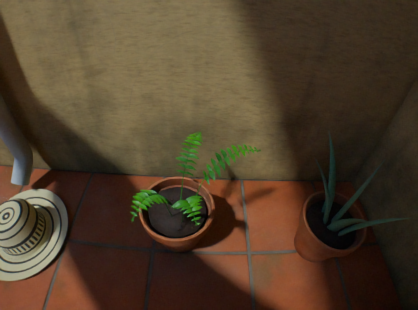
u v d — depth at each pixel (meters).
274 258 0.663
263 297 0.577
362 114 0.659
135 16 0.471
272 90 0.613
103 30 0.490
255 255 0.670
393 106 0.630
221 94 0.626
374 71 0.551
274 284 0.604
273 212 0.785
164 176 0.879
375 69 0.546
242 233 0.723
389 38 0.479
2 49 0.493
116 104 0.646
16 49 0.499
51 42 0.498
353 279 0.605
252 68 0.569
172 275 0.613
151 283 0.591
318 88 0.602
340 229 0.568
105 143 0.757
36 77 0.566
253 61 0.555
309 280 0.610
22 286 0.525
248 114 0.673
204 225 0.590
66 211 0.712
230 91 0.619
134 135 0.732
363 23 0.462
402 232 0.588
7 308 0.472
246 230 0.734
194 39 0.516
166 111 0.666
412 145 0.578
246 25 0.490
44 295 0.521
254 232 0.727
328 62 0.545
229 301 0.568
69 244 0.646
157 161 0.820
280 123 0.695
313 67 0.558
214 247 0.685
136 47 0.526
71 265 0.598
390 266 0.613
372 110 0.646
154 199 0.422
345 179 0.900
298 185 0.877
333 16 0.459
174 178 0.651
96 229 0.695
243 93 0.623
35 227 0.611
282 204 0.811
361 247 0.684
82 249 0.640
